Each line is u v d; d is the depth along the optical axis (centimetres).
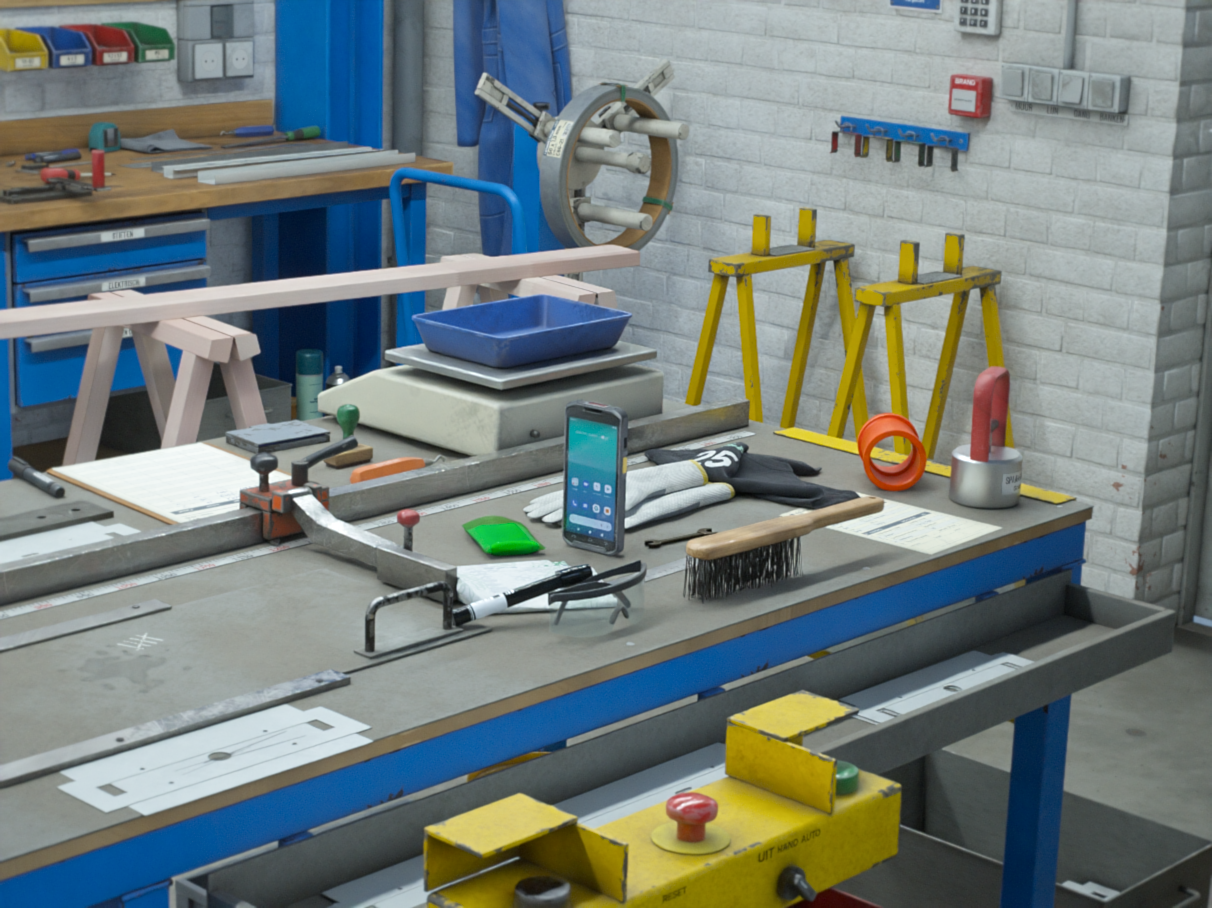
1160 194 514.1
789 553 270.6
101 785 201.5
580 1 619.5
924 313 561.3
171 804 198.3
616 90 558.2
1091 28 518.7
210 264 630.5
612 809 230.5
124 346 533.0
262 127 621.2
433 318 312.8
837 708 199.2
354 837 213.4
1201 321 533.1
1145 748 477.7
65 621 241.1
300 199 562.9
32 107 582.5
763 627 250.9
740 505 288.6
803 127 576.8
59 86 587.0
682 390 617.7
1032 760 299.0
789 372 592.0
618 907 173.9
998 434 294.8
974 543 276.5
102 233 519.3
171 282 538.7
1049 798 300.3
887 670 267.6
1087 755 473.3
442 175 545.9
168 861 199.9
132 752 208.7
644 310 621.8
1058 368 538.6
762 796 193.6
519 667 232.4
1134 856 369.3
